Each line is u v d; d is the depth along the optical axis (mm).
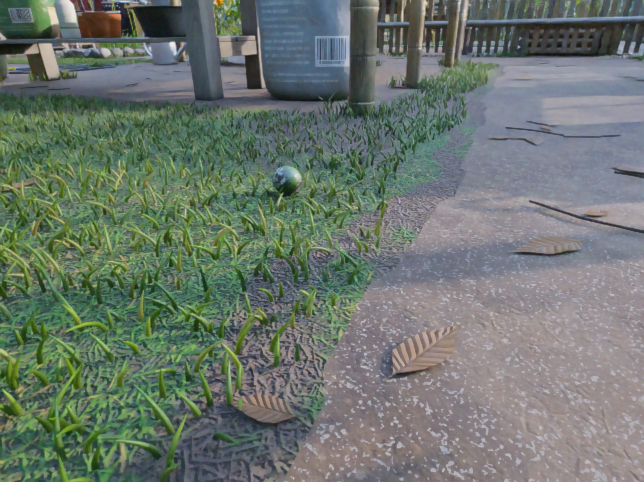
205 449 285
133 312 427
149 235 590
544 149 968
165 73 2954
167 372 337
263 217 591
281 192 713
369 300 439
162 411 290
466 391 326
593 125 1195
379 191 720
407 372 345
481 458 275
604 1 3710
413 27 1936
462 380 336
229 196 726
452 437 289
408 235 577
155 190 760
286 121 1266
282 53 1619
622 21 3669
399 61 3749
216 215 651
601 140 1036
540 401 316
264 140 1099
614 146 982
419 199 699
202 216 610
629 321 400
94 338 355
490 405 313
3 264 513
